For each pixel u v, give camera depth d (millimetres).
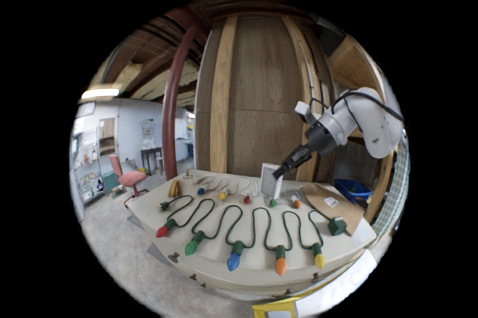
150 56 600
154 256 527
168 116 497
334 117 138
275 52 400
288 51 373
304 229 211
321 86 433
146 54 498
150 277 280
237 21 300
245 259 149
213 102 518
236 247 161
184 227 213
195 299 258
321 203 297
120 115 1281
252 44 405
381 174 137
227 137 623
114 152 1337
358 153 680
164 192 349
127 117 1534
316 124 174
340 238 141
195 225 223
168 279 364
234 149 633
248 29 341
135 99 1583
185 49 365
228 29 321
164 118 492
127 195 1293
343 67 277
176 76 433
